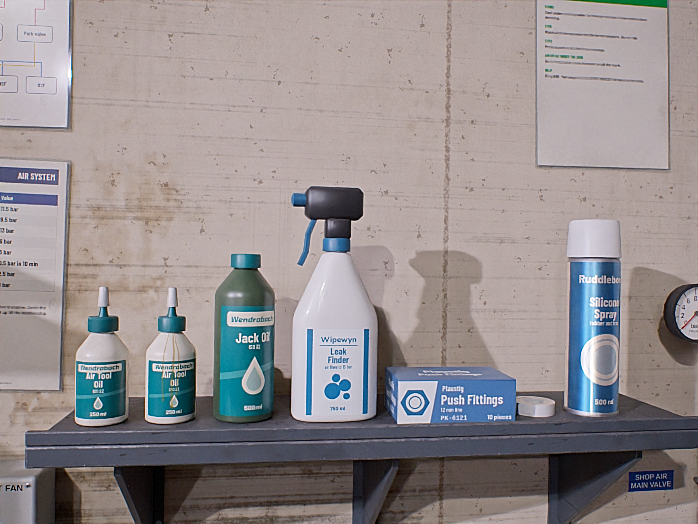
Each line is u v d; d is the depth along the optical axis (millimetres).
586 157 892
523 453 647
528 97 883
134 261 802
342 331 686
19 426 781
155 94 806
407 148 856
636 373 908
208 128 816
